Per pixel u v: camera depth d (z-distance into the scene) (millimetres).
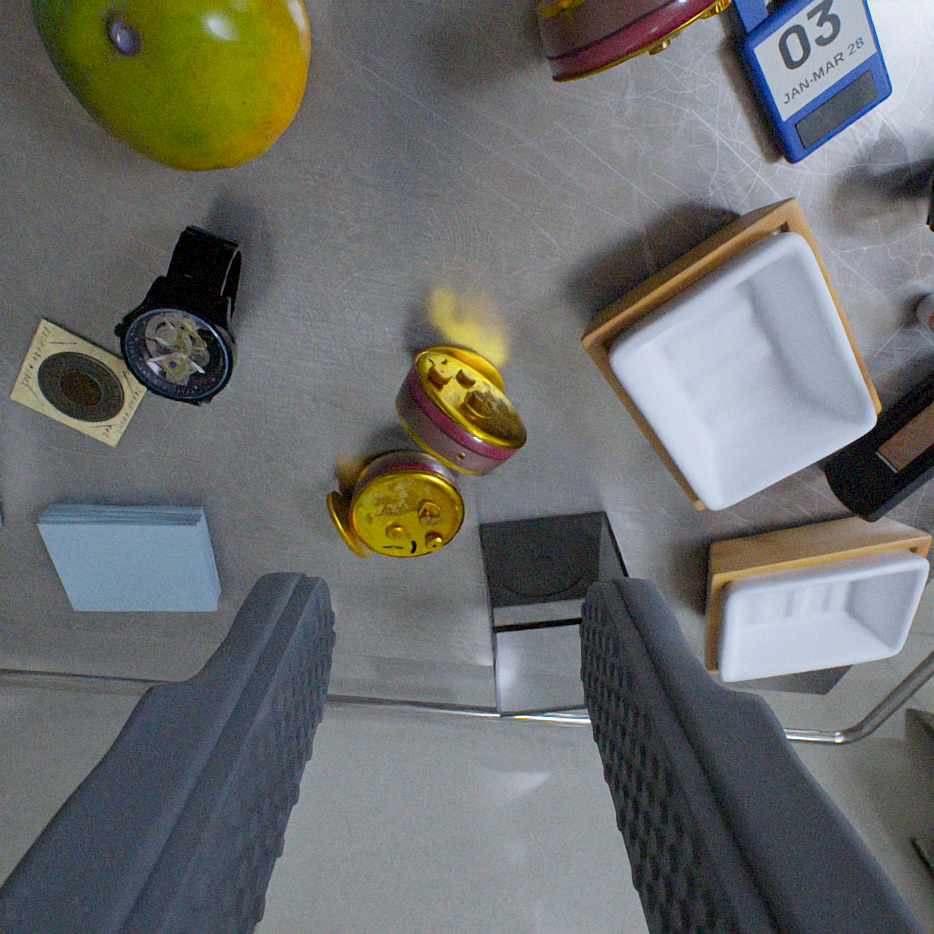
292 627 92
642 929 410
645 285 281
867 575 352
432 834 429
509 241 281
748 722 74
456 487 335
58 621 407
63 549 351
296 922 373
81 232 269
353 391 321
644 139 260
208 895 60
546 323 306
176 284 240
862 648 399
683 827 64
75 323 292
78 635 489
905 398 341
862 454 350
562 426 341
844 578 352
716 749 69
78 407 315
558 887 419
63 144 249
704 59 244
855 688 624
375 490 326
